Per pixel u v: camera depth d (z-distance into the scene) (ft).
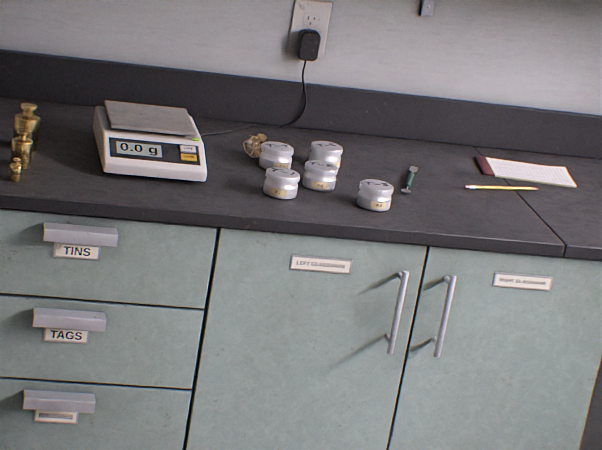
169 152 10.233
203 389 10.219
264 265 9.998
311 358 10.280
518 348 10.527
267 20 11.582
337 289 10.145
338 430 10.498
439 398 10.551
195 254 9.890
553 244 10.256
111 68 11.424
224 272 9.966
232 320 10.089
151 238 9.802
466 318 10.381
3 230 9.615
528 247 10.229
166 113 10.693
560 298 10.455
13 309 9.800
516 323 10.460
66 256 9.738
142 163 10.096
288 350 10.231
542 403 10.705
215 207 9.859
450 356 10.457
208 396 10.242
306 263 10.037
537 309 10.452
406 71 11.907
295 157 11.122
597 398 13.123
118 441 10.238
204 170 10.176
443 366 10.473
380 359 10.372
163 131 10.347
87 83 11.430
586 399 10.756
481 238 10.148
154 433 10.264
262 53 11.660
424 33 11.829
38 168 10.019
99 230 9.657
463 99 12.065
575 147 12.287
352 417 10.483
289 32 11.641
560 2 11.936
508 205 10.863
